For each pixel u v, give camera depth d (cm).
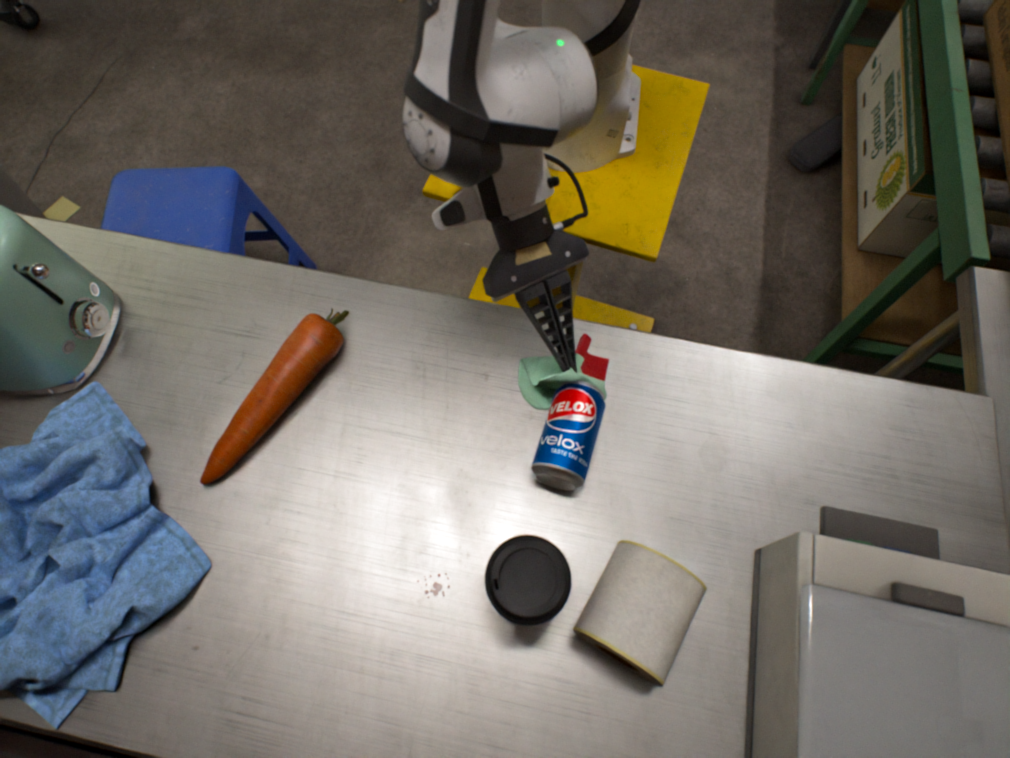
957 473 77.6
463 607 71.1
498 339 84.5
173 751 65.4
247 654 69.0
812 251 186.6
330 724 66.4
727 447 78.7
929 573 61.2
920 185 137.0
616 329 85.2
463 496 76.1
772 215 191.7
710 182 196.6
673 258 185.4
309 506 75.5
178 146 201.1
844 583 60.8
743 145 202.6
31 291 70.9
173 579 69.7
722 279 182.6
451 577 72.3
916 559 61.7
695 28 223.8
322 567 72.7
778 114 207.9
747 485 76.8
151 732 66.1
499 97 50.0
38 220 91.7
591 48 74.4
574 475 71.3
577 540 74.1
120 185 138.4
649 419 80.1
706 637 70.0
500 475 77.1
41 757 66.0
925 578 61.0
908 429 79.8
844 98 180.0
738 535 74.4
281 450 78.2
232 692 67.6
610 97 82.7
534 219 66.3
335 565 72.8
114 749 65.8
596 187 90.3
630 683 68.1
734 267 184.3
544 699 67.5
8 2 214.3
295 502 75.7
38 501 74.0
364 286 87.7
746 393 81.6
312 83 212.3
